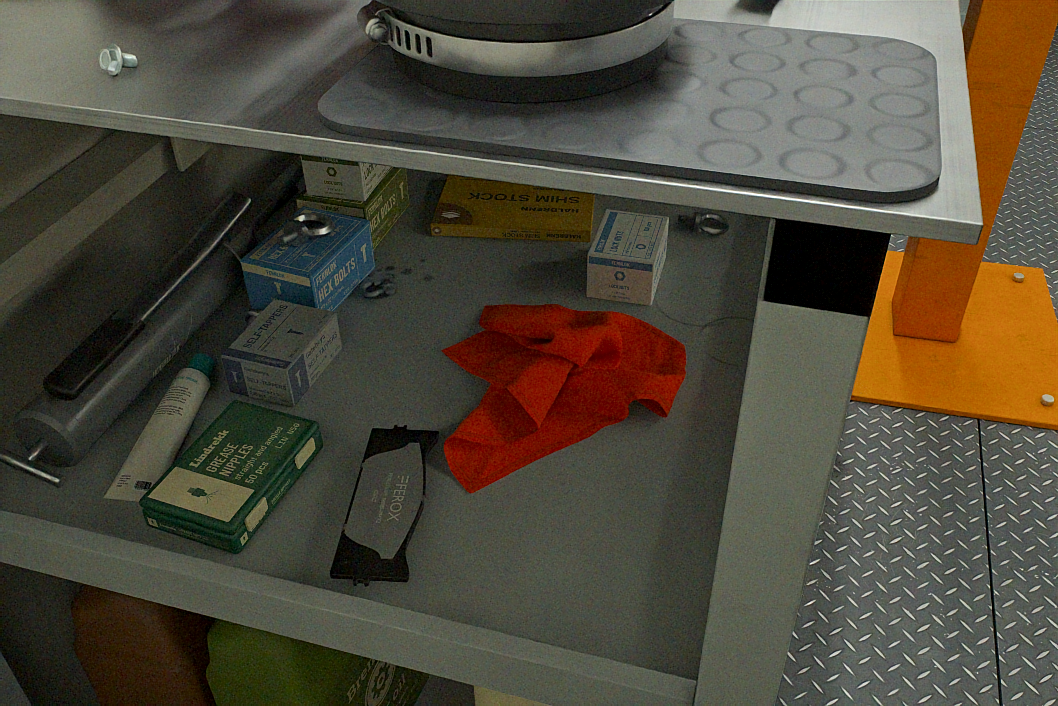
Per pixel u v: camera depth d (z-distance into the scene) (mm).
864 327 356
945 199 322
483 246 1013
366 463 746
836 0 470
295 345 822
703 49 414
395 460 748
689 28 433
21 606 946
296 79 405
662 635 642
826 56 406
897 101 371
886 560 1322
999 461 1465
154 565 648
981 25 1355
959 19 448
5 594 922
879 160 335
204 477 720
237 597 640
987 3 1336
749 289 947
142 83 404
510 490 745
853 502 1404
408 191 1068
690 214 1058
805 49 412
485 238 1025
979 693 1165
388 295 936
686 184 332
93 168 895
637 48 375
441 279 967
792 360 373
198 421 810
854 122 358
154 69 415
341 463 770
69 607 1015
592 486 747
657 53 392
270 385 814
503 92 371
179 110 383
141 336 818
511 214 1034
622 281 919
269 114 379
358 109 372
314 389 840
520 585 675
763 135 351
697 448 778
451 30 363
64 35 447
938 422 1533
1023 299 1762
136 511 733
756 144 345
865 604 1267
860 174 327
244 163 1191
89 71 414
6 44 440
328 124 368
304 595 628
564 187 345
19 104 395
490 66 364
